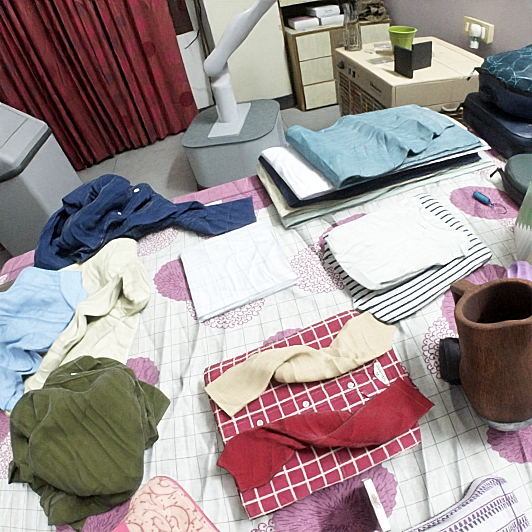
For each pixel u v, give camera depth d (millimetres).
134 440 421
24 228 1283
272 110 1573
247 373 473
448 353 457
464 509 310
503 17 958
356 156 699
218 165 1550
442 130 749
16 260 900
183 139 1562
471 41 1112
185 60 2004
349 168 642
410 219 641
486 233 614
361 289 588
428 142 708
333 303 592
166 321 641
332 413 412
